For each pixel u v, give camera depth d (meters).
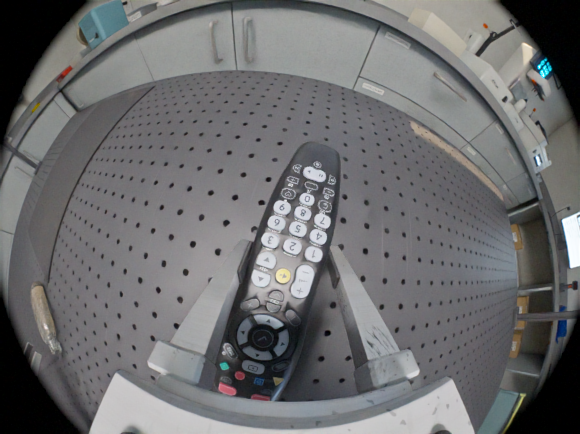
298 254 0.097
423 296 0.123
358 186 0.153
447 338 0.107
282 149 0.157
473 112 0.229
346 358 0.103
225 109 0.172
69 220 0.090
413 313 0.116
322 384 0.089
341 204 0.144
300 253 0.097
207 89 0.190
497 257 0.162
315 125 0.176
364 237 0.136
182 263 0.110
